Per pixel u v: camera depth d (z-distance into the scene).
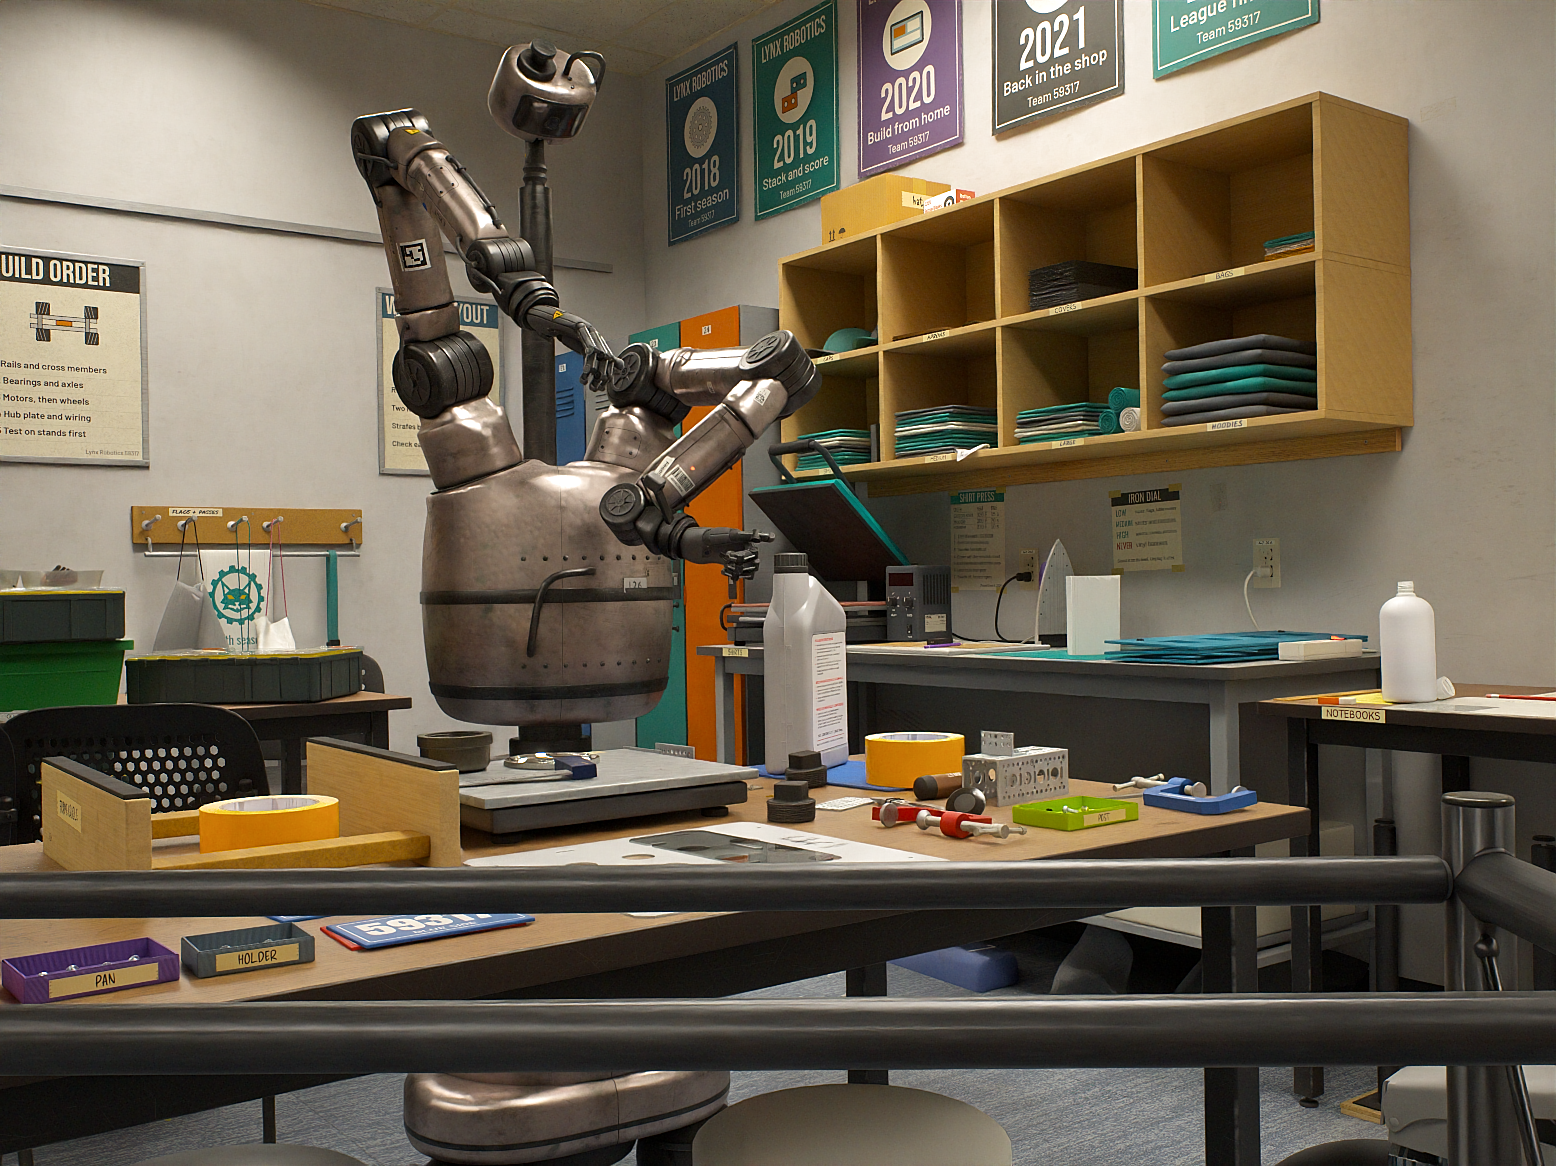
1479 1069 0.394
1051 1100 2.771
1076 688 3.141
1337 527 3.313
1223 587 3.557
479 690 2.146
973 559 4.233
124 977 0.867
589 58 5.421
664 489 2.044
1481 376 3.046
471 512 2.142
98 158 4.478
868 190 4.146
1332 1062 0.266
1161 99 3.683
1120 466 3.774
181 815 1.362
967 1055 0.267
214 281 4.677
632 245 5.595
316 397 4.868
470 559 2.142
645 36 5.214
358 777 1.362
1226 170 3.473
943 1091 2.830
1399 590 2.643
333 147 4.911
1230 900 0.399
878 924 1.188
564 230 5.423
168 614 4.494
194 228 4.643
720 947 1.039
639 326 5.610
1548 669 2.946
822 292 4.488
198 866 1.120
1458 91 3.076
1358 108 3.048
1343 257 3.010
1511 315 2.995
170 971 0.883
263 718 3.037
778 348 2.081
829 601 1.812
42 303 4.376
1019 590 4.093
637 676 2.197
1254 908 1.469
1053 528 3.990
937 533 4.354
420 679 5.073
